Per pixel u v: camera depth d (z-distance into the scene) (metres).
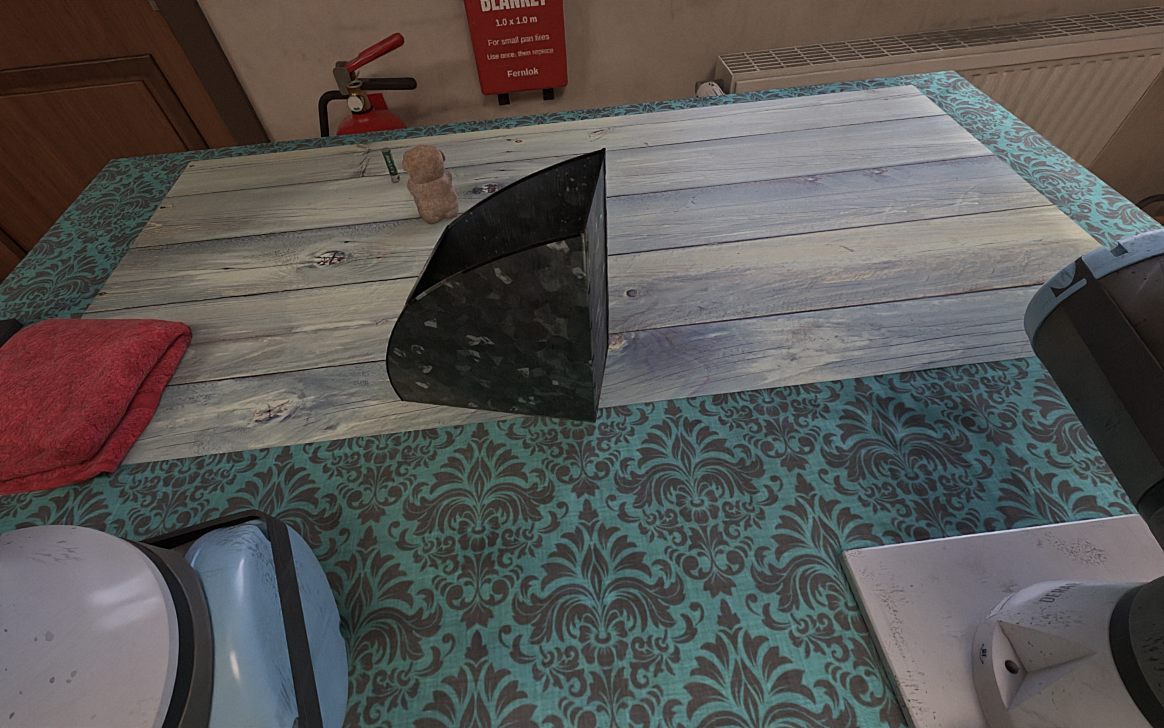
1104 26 1.019
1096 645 0.246
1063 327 0.266
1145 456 0.223
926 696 0.299
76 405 0.444
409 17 0.955
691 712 0.309
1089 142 1.180
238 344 0.521
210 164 0.753
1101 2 1.082
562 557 0.371
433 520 0.394
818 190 0.630
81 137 1.219
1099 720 0.238
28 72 1.108
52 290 0.593
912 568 0.343
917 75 0.806
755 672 0.320
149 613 0.140
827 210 0.605
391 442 0.440
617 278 0.551
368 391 0.475
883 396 0.441
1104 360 0.239
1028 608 0.291
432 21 0.964
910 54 0.986
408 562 0.375
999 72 1.034
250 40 0.952
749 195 0.632
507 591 0.359
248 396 0.479
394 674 0.331
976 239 0.558
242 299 0.564
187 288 0.581
